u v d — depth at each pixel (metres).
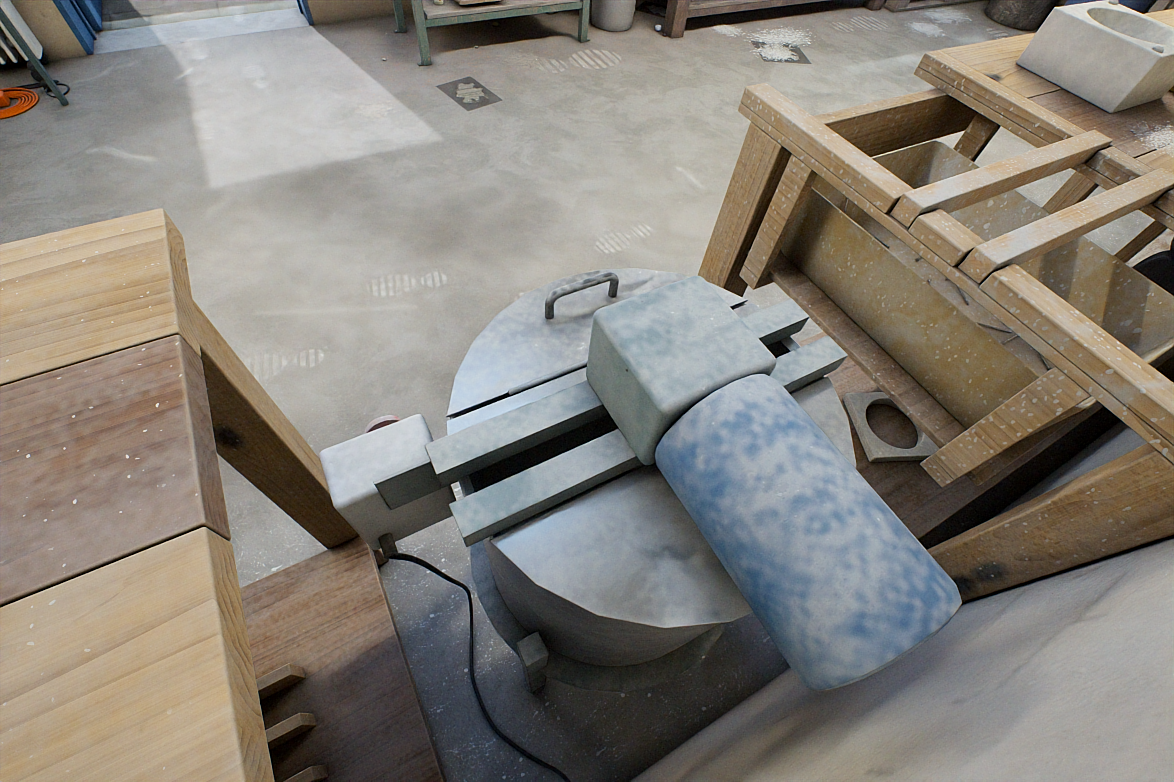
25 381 0.356
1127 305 0.706
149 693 0.259
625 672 0.699
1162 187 0.632
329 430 1.289
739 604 0.392
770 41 2.929
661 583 0.397
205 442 0.360
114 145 1.892
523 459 0.639
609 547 0.409
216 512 0.333
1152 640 0.328
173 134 1.959
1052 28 0.785
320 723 0.785
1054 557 0.559
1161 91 0.794
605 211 1.888
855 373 1.281
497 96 2.309
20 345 0.373
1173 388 0.443
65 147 1.864
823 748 0.511
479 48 2.575
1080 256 0.735
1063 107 0.761
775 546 0.308
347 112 2.138
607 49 2.685
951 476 0.640
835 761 0.462
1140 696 0.283
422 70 2.397
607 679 0.692
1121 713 0.280
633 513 0.427
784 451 0.325
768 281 0.846
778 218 0.740
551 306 0.527
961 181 0.595
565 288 0.522
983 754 0.327
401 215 1.784
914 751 0.389
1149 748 0.242
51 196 1.705
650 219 1.882
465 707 0.976
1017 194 0.779
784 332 0.545
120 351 0.377
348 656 0.841
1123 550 0.497
